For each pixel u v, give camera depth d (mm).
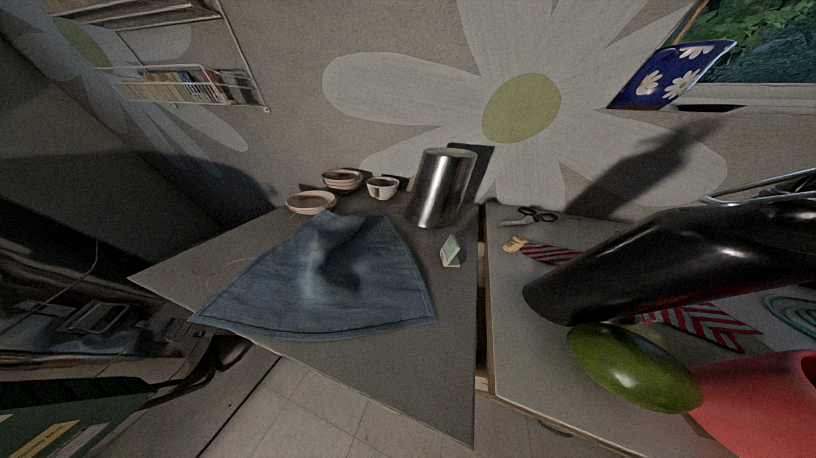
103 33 507
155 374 494
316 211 401
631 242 136
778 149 275
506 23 269
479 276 599
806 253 86
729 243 98
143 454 542
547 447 607
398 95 385
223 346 791
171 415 611
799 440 104
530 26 264
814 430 100
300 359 182
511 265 292
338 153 556
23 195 796
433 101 373
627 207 404
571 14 246
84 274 398
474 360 187
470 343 201
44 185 829
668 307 136
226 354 766
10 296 310
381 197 491
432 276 281
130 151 1008
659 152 320
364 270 279
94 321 396
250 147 668
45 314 338
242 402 655
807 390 105
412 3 284
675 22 226
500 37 281
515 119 351
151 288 244
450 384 169
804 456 104
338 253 315
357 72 378
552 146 364
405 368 179
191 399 646
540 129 350
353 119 458
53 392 318
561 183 411
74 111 831
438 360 186
